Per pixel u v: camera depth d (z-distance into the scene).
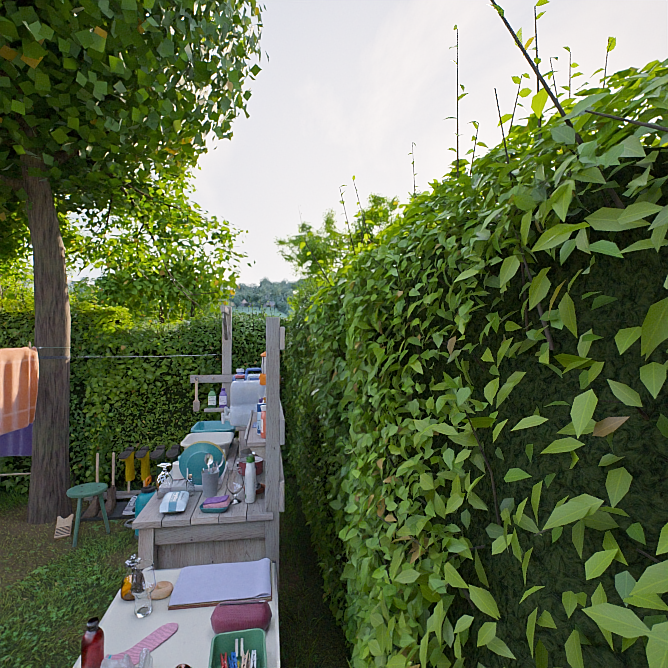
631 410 0.560
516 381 0.662
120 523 3.587
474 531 0.787
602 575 0.536
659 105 0.469
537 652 0.496
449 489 0.927
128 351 4.458
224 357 4.264
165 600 1.399
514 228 0.666
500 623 0.631
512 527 0.679
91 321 4.608
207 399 4.604
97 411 4.324
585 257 0.661
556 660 0.531
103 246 4.421
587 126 0.538
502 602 0.647
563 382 0.675
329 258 21.073
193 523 1.707
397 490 0.919
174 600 1.367
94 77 2.941
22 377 3.273
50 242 3.661
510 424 0.764
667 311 0.396
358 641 0.903
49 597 2.534
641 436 0.543
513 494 0.690
